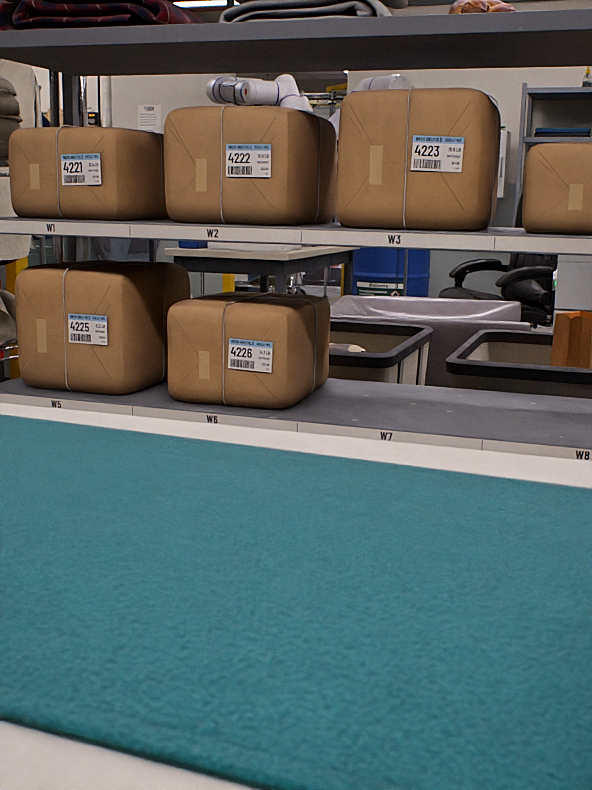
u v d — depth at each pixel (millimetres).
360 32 1676
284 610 456
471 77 6655
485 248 1678
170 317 1942
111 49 1888
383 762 334
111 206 1938
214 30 1757
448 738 350
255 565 511
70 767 335
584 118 6478
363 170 1758
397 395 2097
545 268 5370
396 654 414
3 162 2183
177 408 1926
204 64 2076
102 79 8052
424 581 494
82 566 504
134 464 696
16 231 1964
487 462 738
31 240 3022
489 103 1737
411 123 1718
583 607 466
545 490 654
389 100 1726
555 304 4370
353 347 2571
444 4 6613
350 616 451
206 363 1933
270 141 1806
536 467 727
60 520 574
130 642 420
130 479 659
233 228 1816
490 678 395
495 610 461
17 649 411
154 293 2088
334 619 447
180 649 414
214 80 4772
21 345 2064
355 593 477
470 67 2035
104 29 1823
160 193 2073
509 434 1767
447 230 1758
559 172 1657
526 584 493
